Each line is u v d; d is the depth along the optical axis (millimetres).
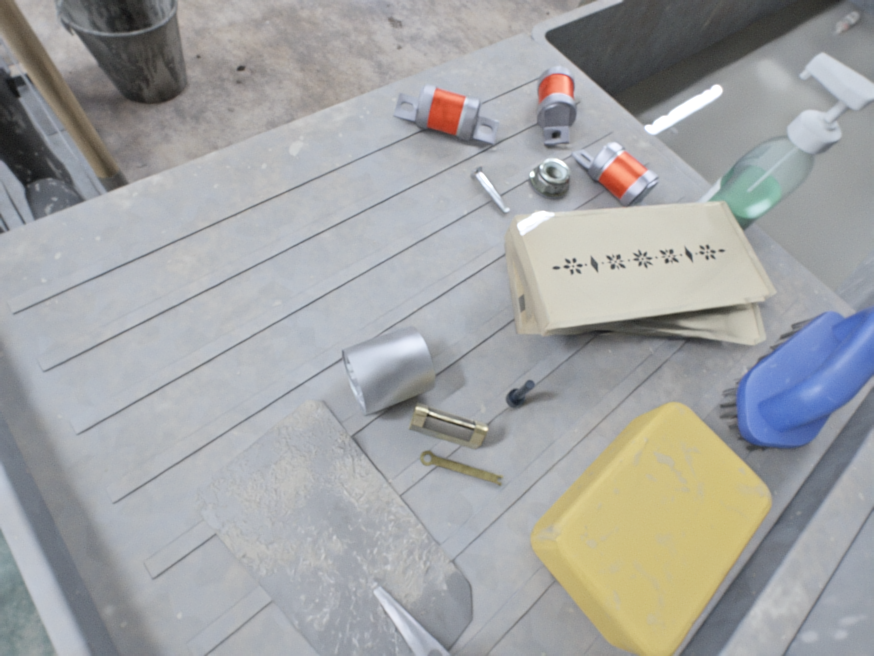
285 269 376
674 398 382
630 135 518
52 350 319
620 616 261
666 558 278
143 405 315
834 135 352
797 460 376
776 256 472
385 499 312
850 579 298
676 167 507
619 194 452
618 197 457
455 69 519
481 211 436
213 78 1618
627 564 272
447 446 334
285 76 1679
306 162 428
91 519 282
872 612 267
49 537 262
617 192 452
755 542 341
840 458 364
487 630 289
